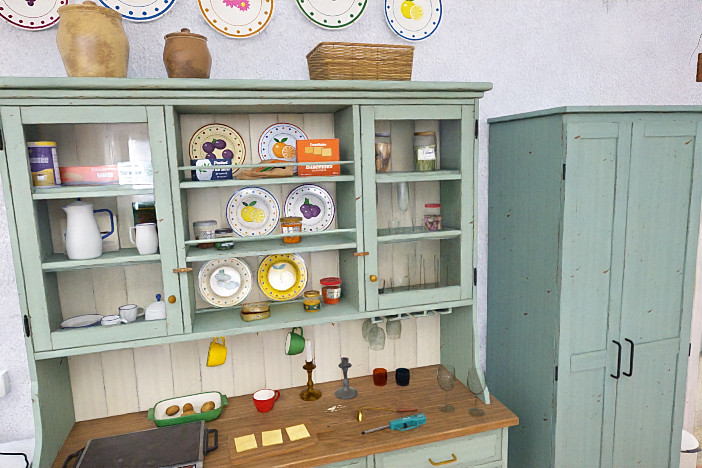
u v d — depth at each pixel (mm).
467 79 2003
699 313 2541
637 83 2239
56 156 1455
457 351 1966
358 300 1688
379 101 1603
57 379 1600
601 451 1847
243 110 1650
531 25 2048
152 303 1604
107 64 1426
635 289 1787
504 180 1967
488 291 2150
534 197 1787
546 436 1821
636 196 1717
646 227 1760
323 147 1653
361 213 1644
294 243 1684
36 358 1428
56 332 1435
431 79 1960
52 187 1439
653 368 1869
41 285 1404
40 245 1402
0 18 1534
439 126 1974
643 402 1880
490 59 2019
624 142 1669
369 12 1852
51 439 1510
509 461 2083
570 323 1717
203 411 1739
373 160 1627
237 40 1737
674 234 1801
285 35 1780
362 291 1686
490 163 2059
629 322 1792
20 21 1532
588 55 2146
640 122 1676
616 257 1732
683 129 1733
